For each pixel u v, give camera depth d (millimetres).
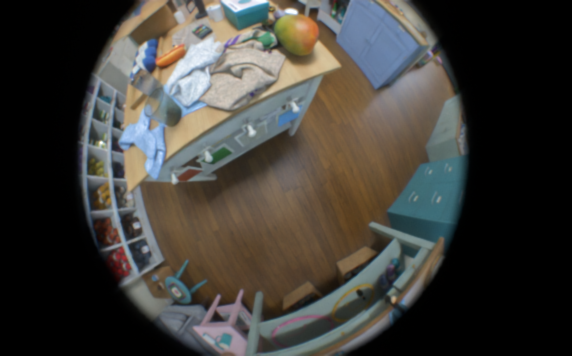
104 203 545
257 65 310
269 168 1084
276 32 313
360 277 565
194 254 942
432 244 298
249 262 941
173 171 370
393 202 1001
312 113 1166
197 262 927
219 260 940
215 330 413
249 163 1092
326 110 1172
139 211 901
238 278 908
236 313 592
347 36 1170
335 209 1016
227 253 955
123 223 695
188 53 358
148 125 317
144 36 355
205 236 980
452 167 500
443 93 1345
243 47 328
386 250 589
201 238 975
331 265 920
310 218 1008
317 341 273
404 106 1204
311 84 458
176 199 1035
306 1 1325
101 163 640
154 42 363
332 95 1203
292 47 307
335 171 1073
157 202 1025
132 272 500
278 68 332
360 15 819
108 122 773
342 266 824
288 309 749
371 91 1225
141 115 332
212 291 866
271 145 1117
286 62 360
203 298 839
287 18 270
